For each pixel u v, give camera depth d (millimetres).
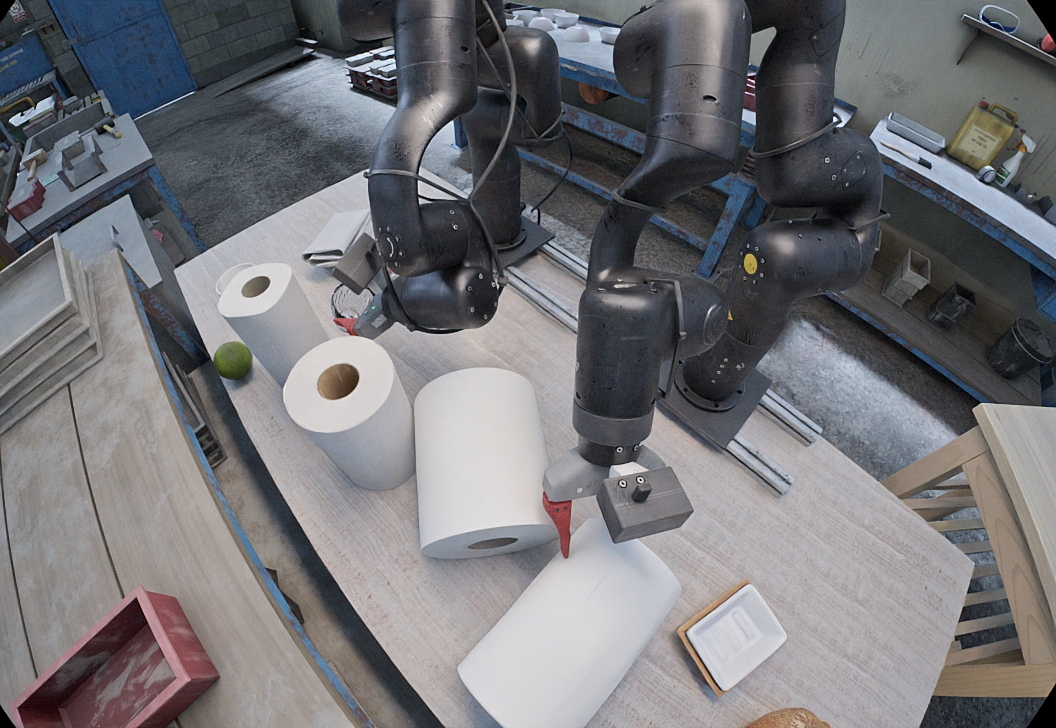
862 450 1468
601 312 311
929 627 450
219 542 422
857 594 491
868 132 1666
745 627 459
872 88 1533
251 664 350
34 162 1391
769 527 557
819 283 417
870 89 1542
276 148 2921
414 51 339
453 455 453
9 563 371
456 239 420
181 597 382
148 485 456
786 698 423
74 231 1088
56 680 271
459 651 471
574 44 1938
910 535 534
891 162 1243
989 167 1173
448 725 420
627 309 303
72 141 1397
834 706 409
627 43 342
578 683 347
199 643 352
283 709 329
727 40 275
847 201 402
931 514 1032
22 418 502
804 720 362
